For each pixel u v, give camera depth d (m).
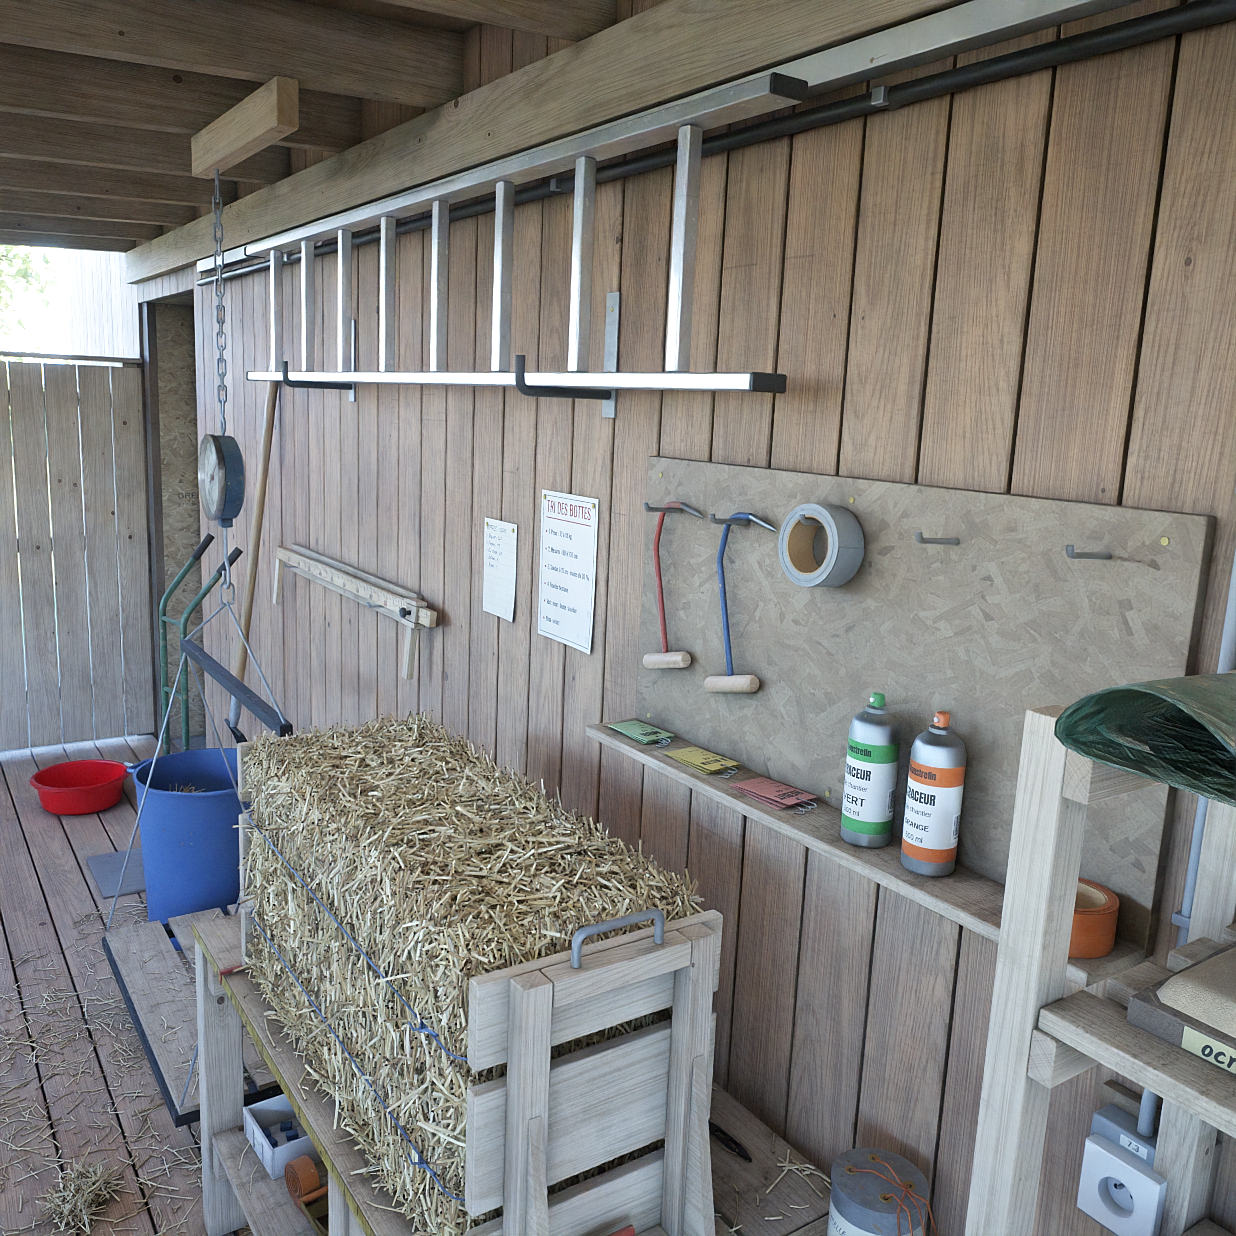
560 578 2.166
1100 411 1.192
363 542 3.050
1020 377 1.278
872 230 1.442
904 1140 1.505
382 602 2.827
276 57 2.153
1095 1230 1.266
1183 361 1.113
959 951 1.415
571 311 1.829
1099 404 1.192
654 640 1.885
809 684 1.572
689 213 1.567
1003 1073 0.908
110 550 5.433
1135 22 1.098
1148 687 0.714
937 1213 1.465
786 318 1.588
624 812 2.036
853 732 1.395
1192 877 1.123
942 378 1.364
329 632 3.338
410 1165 1.455
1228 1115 0.758
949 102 1.331
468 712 2.571
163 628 4.200
